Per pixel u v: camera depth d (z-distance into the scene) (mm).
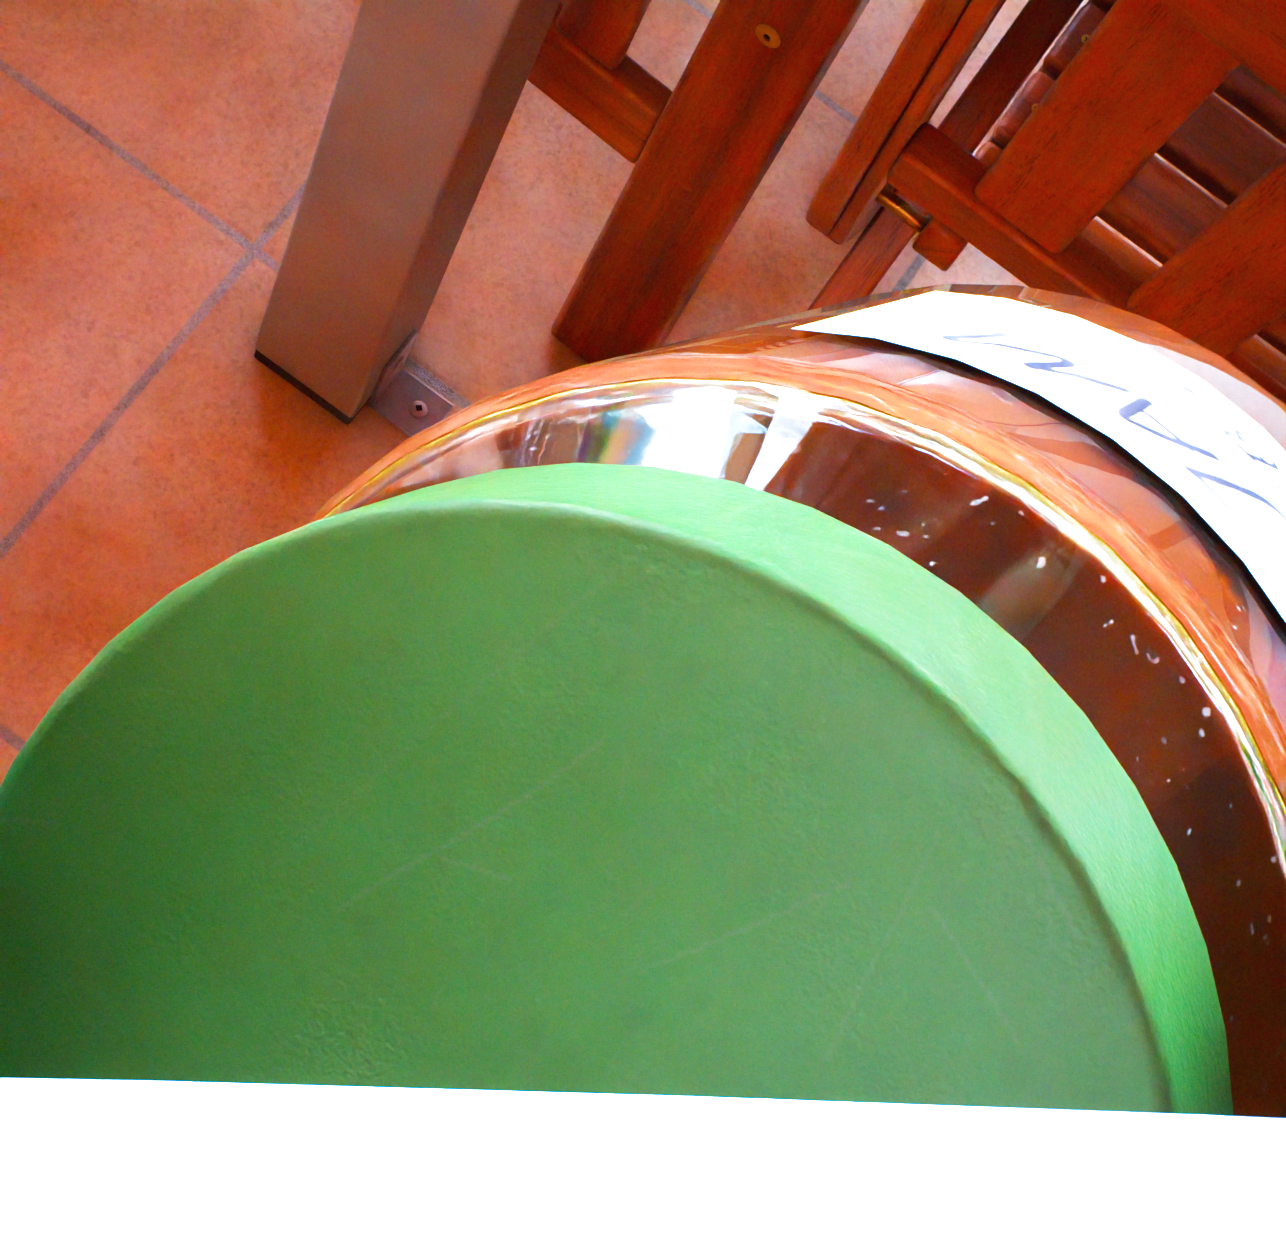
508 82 1398
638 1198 78
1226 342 1158
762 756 132
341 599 137
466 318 1741
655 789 134
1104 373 189
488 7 1295
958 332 186
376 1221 75
